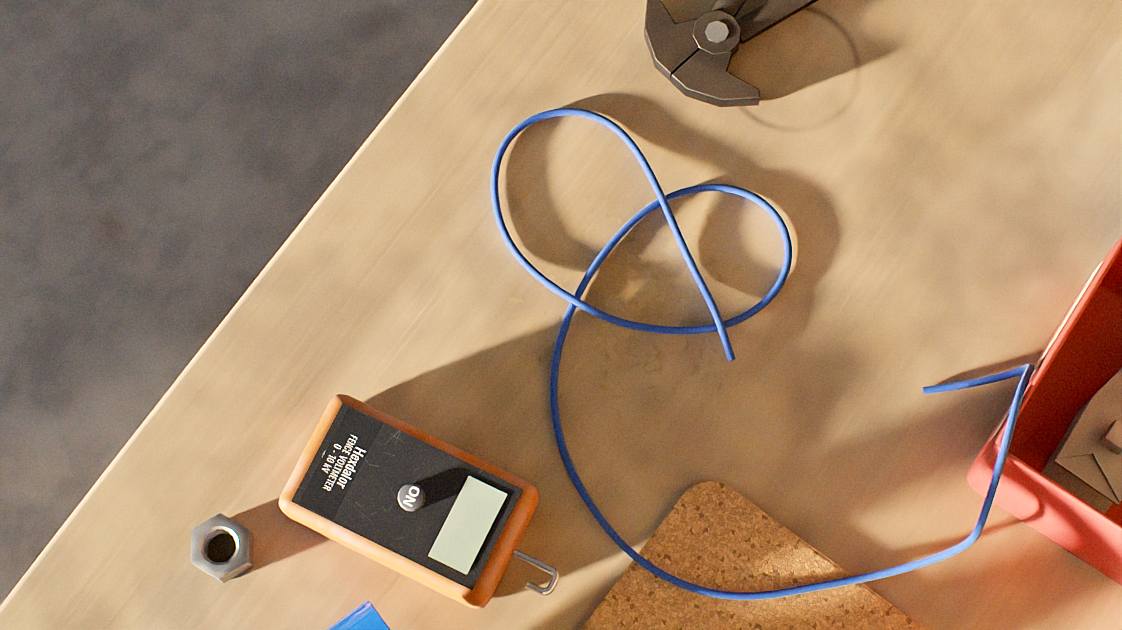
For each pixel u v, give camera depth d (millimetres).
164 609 1075
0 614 1075
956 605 1070
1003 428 1004
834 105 1145
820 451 1093
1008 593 1071
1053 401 1094
